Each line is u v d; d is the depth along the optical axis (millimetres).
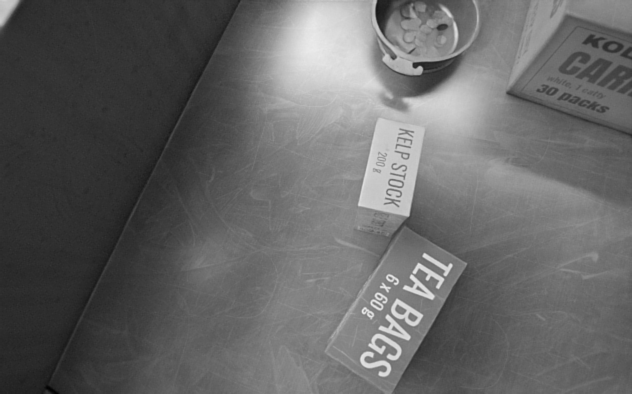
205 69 675
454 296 593
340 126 652
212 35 654
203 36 630
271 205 623
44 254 467
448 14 692
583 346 577
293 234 613
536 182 633
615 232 615
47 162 425
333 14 700
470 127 653
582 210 623
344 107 660
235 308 588
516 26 697
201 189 628
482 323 584
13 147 379
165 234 612
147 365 569
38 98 387
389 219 490
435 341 578
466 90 668
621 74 535
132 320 583
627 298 592
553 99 639
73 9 388
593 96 597
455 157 641
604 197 628
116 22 448
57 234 477
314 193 627
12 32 338
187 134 648
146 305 588
